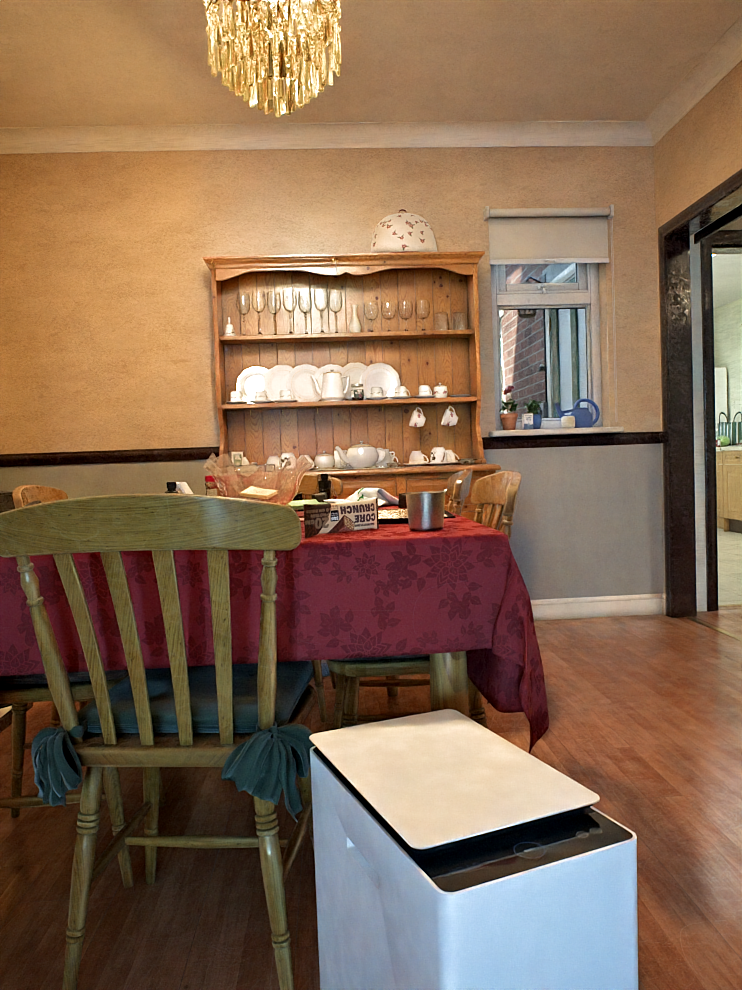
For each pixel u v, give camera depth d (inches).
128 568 49.11
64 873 63.27
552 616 155.41
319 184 149.40
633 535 156.40
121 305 148.02
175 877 62.16
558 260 151.93
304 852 65.55
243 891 59.77
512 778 37.15
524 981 30.03
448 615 50.65
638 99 140.08
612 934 31.79
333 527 54.53
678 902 56.04
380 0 107.13
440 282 150.34
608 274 153.76
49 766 45.21
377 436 150.86
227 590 43.44
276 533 42.42
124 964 51.22
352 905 38.17
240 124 144.44
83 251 147.13
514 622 49.64
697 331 155.42
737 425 326.06
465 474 88.24
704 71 128.71
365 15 110.67
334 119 144.30
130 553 49.03
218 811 73.99
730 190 124.39
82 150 146.07
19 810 74.08
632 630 143.40
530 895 30.02
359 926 37.36
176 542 41.85
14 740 72.32
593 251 152.63
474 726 44.61
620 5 110.12
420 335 146.06
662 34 118.20
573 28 115.84
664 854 62.91
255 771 44.00
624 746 86.68
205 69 124.15
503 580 50.97
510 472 68.32
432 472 134.40
